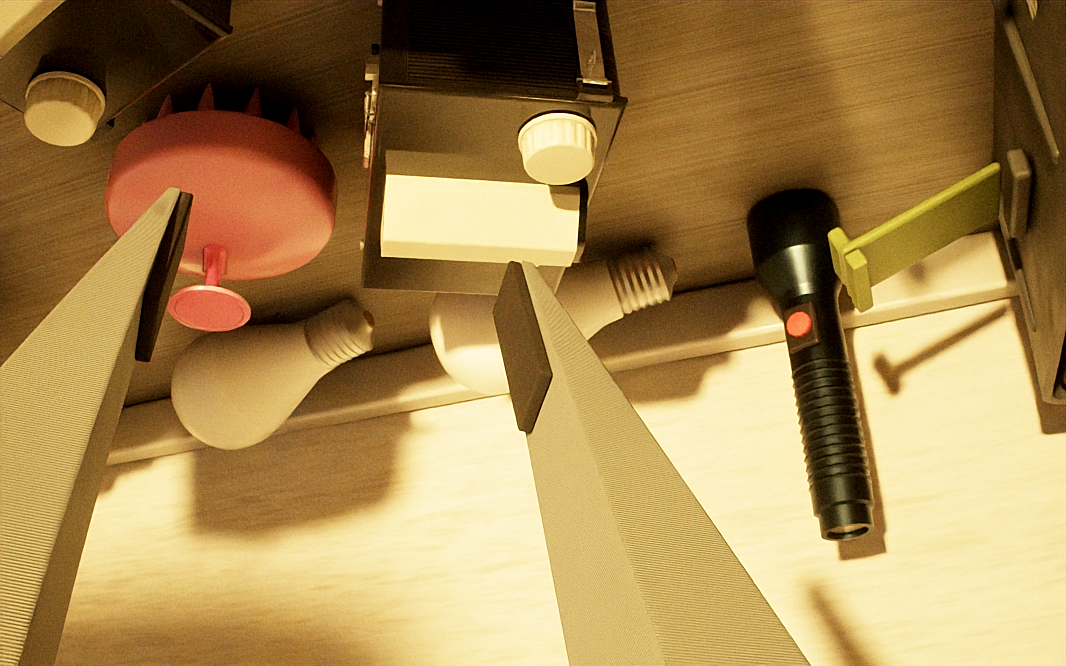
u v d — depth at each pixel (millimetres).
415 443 550
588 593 114
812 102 400
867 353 491
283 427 569
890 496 459
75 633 570
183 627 548
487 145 323
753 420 496
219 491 578
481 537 516
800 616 450
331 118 399
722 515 481
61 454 93
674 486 121
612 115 312
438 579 513
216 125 357
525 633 487
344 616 521
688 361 520
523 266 166
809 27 364
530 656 482
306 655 518
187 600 555
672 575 105
